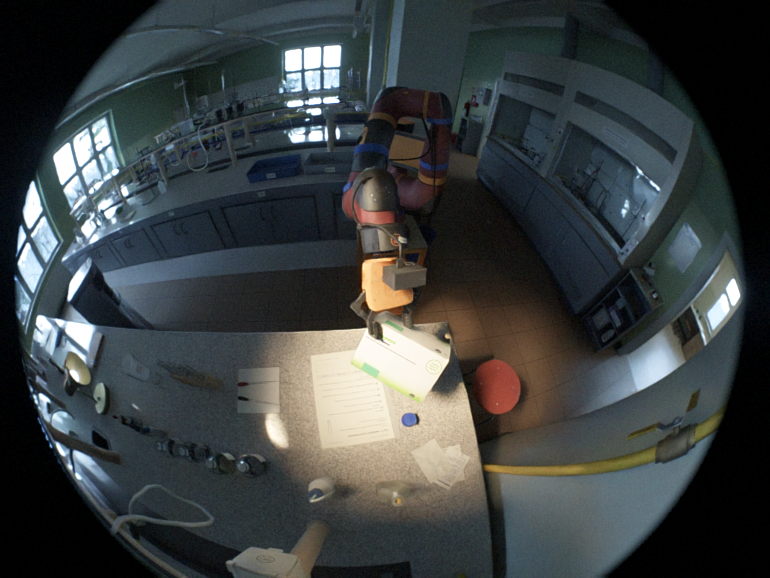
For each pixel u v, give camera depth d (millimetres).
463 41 1033
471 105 4129
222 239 1643
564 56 1064
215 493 360
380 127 524
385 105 522
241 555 101
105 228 1139
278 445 511
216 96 5162
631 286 1450
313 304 1840
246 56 4208
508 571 205
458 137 4662
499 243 2538
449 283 2080
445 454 529
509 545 289
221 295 1809
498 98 2345
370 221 424
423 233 2173
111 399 393
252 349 684
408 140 791
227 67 4289
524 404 1397
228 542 247
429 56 1197
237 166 1625
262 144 2013
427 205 852
